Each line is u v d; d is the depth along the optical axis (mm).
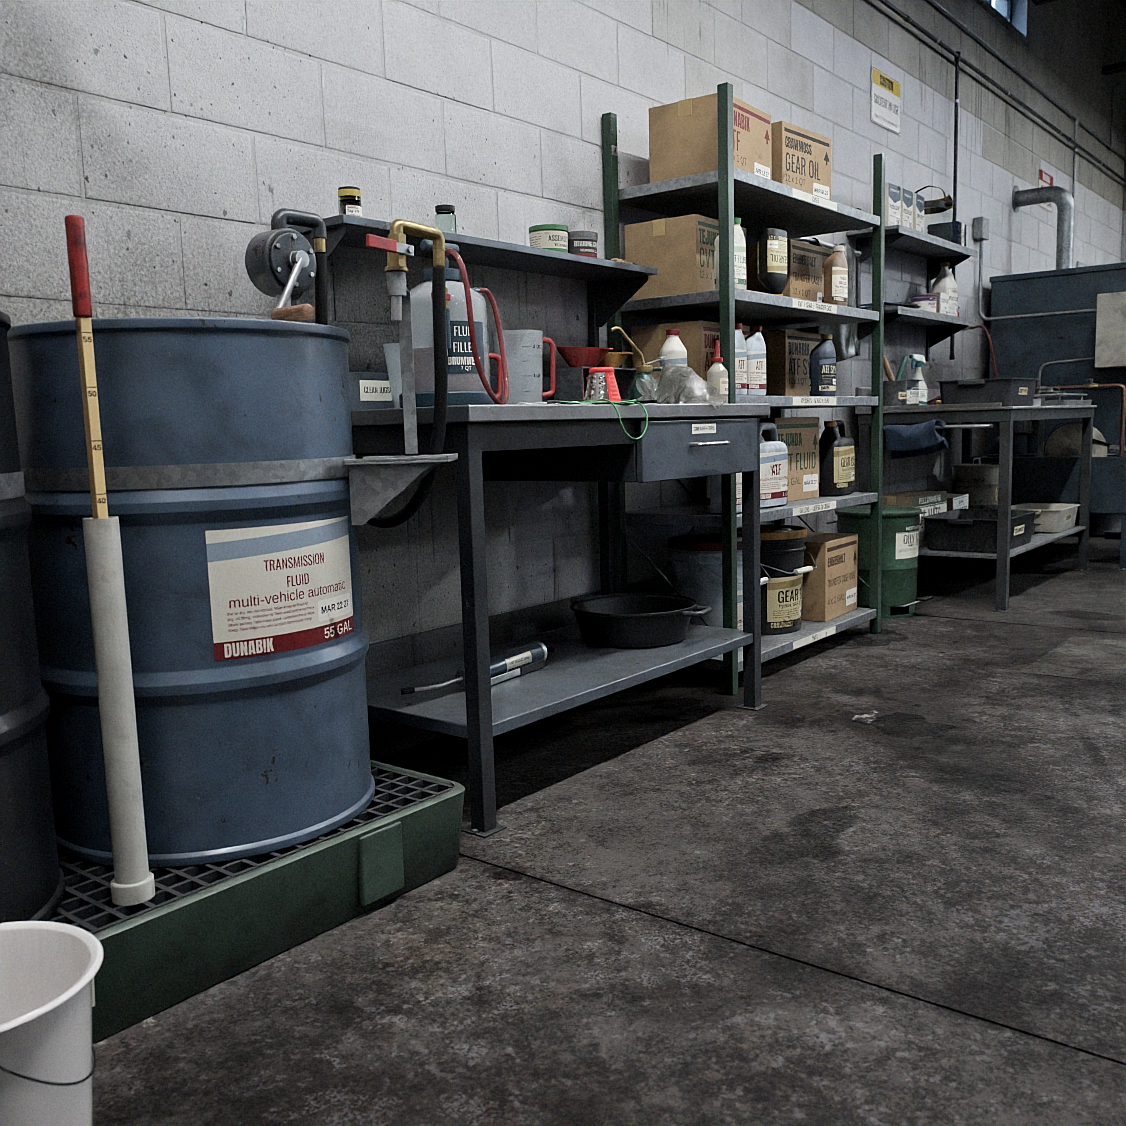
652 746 2825
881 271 4028
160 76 2207
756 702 3163
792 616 3760
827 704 3188
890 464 5399
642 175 3567
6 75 1974
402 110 2728
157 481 1644
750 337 3405
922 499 4971
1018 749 2708
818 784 2493
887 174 5153
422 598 2885
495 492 3090
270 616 1740
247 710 1733
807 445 3867
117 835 1581
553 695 2475
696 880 1990
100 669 1548
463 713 2342
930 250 5335
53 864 1592
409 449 2005
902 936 1753
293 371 1742
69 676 1715
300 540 1772
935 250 5340
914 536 4514
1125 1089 1341
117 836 1581
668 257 3344
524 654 2716
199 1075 1428
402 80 2720
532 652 2745
